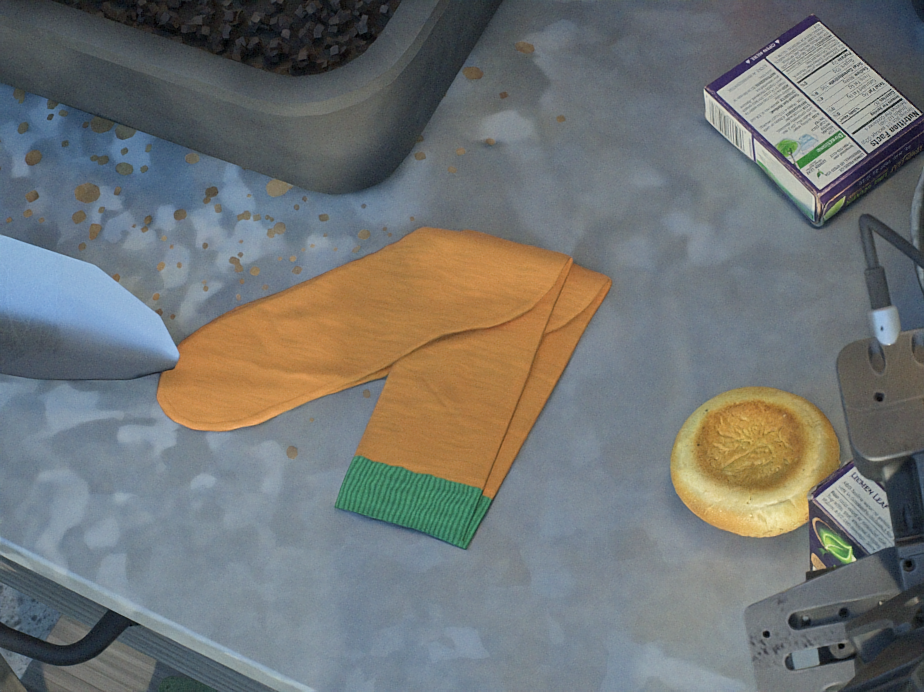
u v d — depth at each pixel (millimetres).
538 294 1163
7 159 1264
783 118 1176
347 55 1186
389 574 1111
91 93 1237
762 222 1183
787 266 1168
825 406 1126
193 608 1115
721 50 1240
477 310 1165
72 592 1242
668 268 1176
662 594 1088
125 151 1256
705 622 1078
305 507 1134
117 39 1139
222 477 1148
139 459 1159
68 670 1821
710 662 1068
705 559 1094
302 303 1187
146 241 1225
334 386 1161
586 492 1119
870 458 864
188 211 1231
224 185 1237
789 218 1182
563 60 1250
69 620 1843
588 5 1266
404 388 1155
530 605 1094
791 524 1063
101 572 1130
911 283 1154
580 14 1264
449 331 1160
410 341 1164
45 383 1189
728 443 1084
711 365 1145
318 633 1100
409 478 1129
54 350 1179
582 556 1103
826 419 1081
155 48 1133
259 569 1121
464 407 1145
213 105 1178
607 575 1096
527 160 1220
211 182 1239
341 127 1158
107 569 1131
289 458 1149
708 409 1096
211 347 1181
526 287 1166
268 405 1160
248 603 1112
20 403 1185
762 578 1085
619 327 1163
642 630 1080
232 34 1193
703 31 1248
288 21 1186
